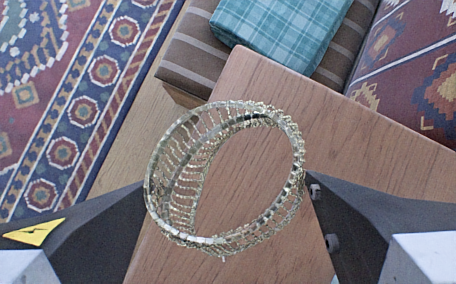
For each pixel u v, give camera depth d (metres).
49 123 0.990
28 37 0.998
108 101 1.014
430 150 0.250
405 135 0.248
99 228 0.066
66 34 1.012
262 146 0.235
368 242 0.054
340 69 0.674
